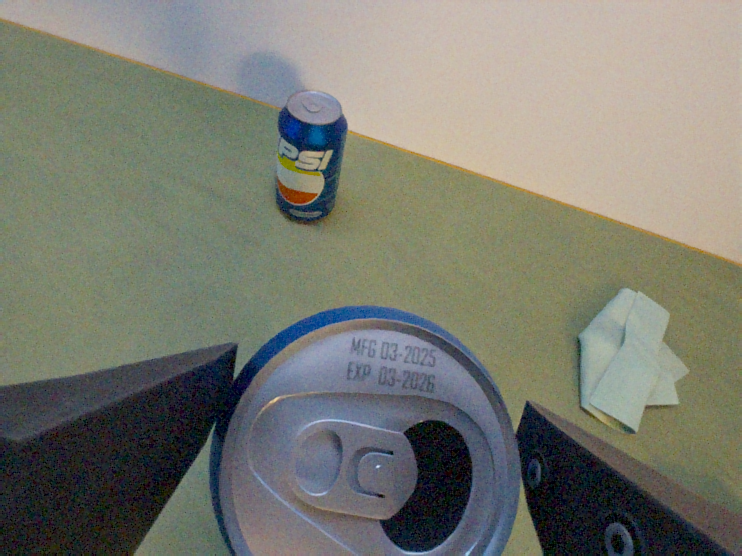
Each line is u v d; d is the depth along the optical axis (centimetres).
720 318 50.4
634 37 41.1
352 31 48.0
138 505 6.9
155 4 51.7
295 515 8.1
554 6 41.1
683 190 51.2
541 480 8.5
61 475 5.1
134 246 42.6
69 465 5.2
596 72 44.3
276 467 8.3
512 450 8.6
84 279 39.8
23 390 5.5
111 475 6.1
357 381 8.7
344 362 8.8
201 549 30.1
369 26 47.1
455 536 8.3
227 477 8.1
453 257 48.6
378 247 47.6
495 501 8.5
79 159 47.5
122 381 6.5
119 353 36.6
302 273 44.1
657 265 53.5
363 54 49.6
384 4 45.1
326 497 8.0
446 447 12.1
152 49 56.5
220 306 40.6
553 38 43.1
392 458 8.4
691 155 47.9
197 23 52.2
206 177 49.1
